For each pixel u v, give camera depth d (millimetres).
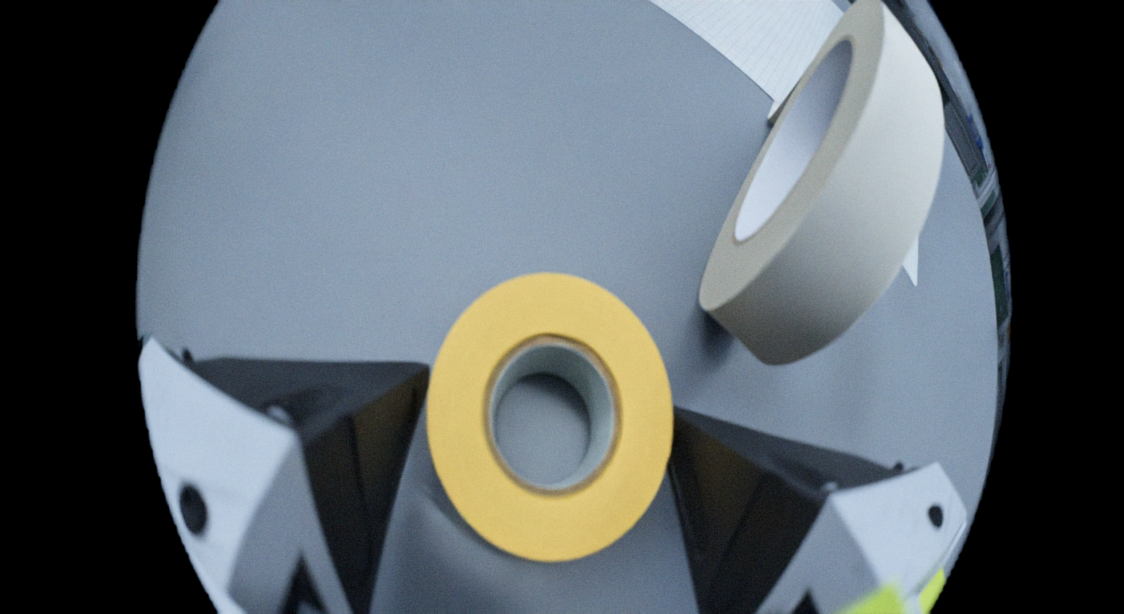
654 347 89
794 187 68
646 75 153
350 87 130
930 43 1146
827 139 58
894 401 128
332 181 116
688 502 78
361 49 137
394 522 90
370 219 115
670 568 98
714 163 144
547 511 76
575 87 144
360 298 107
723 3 191
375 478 56
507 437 103
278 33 138
